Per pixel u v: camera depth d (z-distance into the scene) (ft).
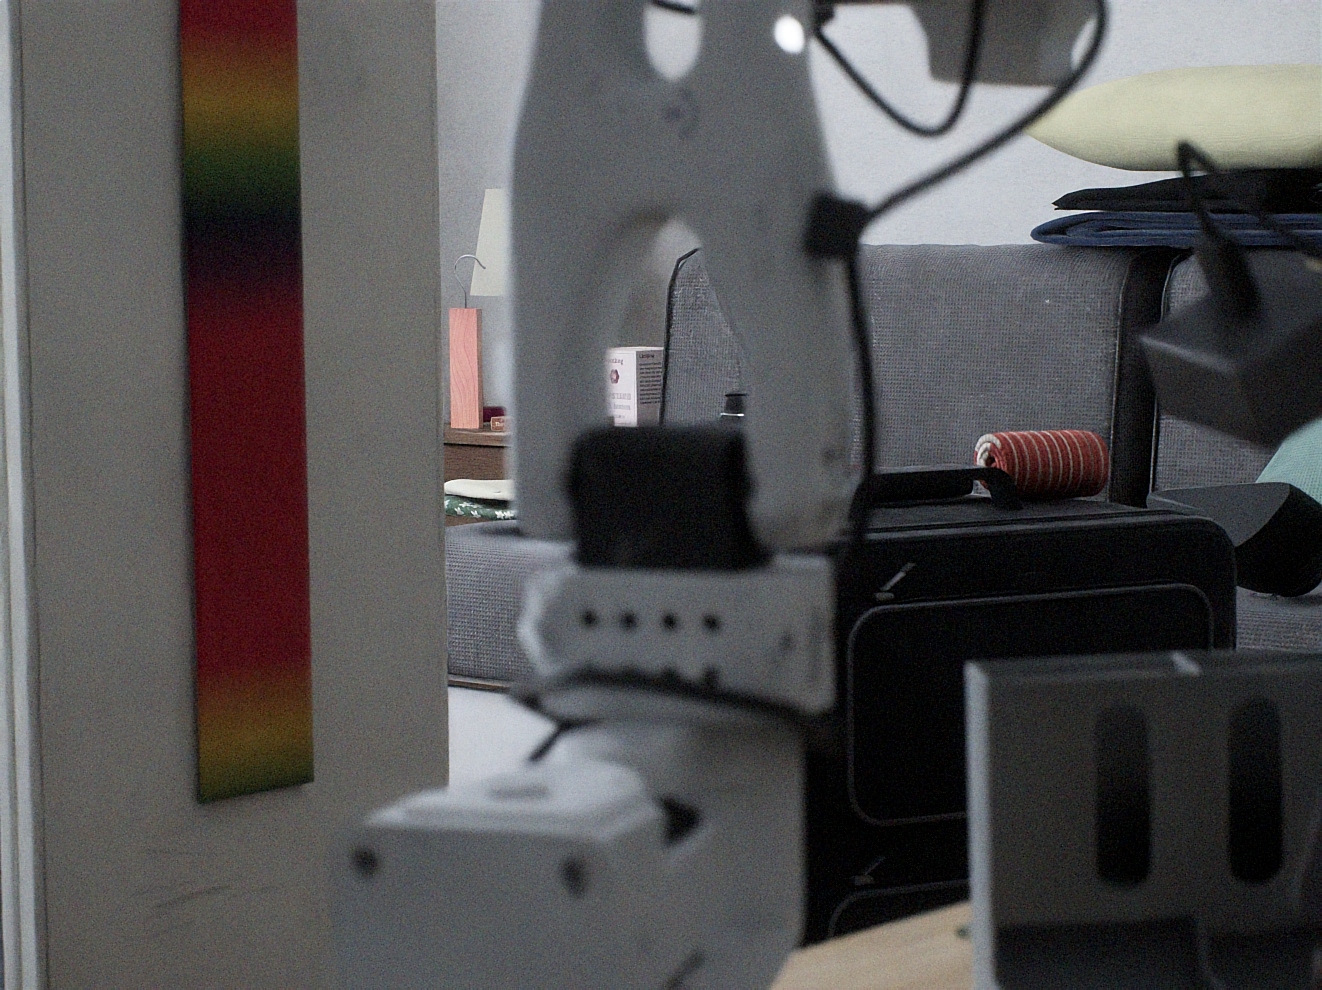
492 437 17.320
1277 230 2.303
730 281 1.946
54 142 6.902
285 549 7.427
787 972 2.864
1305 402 2.364
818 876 8.443
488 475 17.417
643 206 1.965
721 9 1.933
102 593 7.063
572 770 1.865
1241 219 14.762
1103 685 2.629
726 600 1.953
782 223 1.931
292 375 7.416
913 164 17.103
